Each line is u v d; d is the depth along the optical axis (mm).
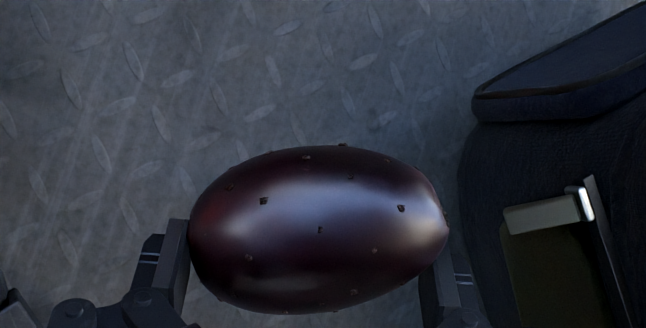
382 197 251
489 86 634
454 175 676
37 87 552
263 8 609
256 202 255
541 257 537
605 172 491
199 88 593
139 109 578
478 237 634
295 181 254
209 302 602
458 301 254
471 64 678
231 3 600
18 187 550
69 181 562
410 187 255
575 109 516
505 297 619
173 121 587
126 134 575
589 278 503
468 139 661
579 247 499
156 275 252
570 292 524
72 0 559
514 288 585
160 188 585
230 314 608
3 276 499
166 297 250
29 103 551
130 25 574
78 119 563
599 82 509
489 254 623
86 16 562
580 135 524
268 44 612
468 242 663
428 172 666
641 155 474
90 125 566
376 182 253
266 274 255
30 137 552
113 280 575
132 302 240
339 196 250
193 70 591
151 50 580
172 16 584
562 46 665
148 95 580
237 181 262
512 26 692
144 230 582
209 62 596
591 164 504
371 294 261
